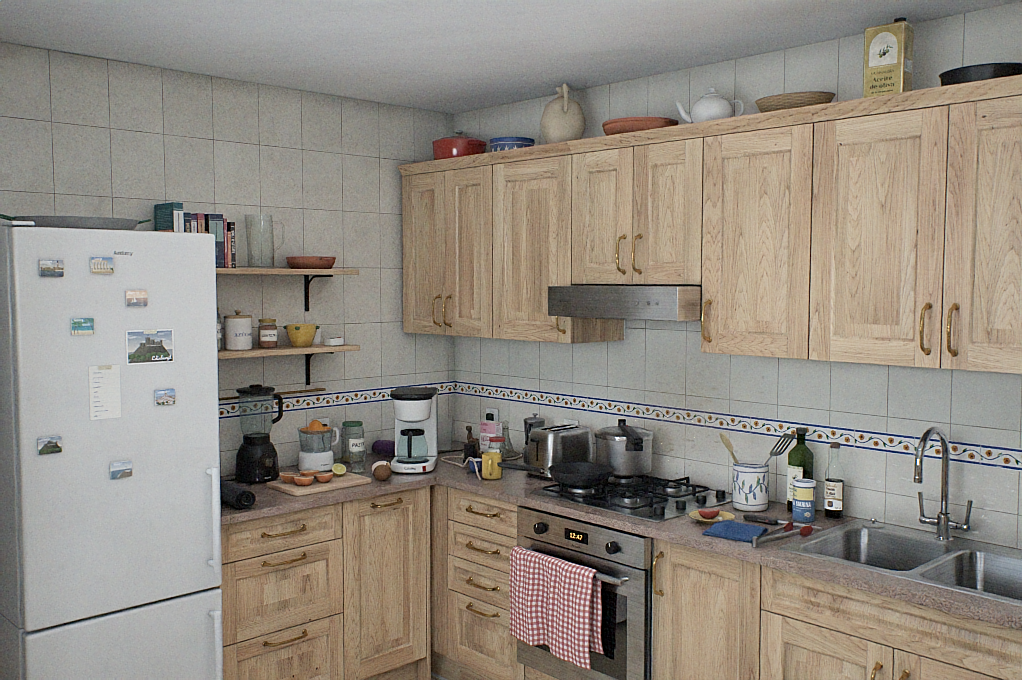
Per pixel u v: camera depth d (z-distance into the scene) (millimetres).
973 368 2599
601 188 3528
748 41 3228
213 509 3071
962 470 2957
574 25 3018
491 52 3375
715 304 3187
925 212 2672
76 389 2813
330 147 4156
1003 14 2816
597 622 3202
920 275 2690
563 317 3697
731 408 3551
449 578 3884
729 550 2849
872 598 2574
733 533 2977
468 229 4080
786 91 3330
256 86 3902
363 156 4276
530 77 3793
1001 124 2521
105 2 2786
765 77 3386
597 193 3543
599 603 3191
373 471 3794
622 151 3446
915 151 2692
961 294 2612
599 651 3205
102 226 3025
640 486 3591
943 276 2651
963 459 2953
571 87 3991
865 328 2817
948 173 2623
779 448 3413
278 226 4000
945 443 2896
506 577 3633
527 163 3801
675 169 3287
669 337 3743
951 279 2629
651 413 3825
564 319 3693
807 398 3324
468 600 3803
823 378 3277
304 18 2942
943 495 2920
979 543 2893
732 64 3481
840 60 3182
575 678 3334
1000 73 2588
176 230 3510
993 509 2897
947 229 2631
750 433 3497
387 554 3753
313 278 4061
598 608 3196
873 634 2577
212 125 3780
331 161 4163
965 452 2948
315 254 4129
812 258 2925
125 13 2899
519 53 3390
